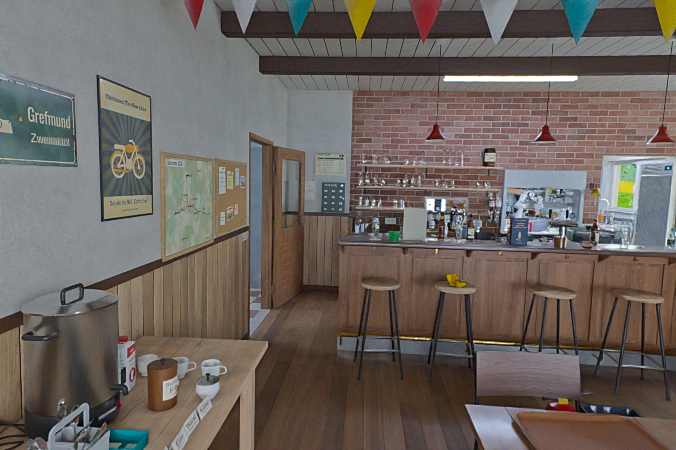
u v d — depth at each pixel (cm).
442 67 435.5
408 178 610.2
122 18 201.8
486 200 605.5
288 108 612.4
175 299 266.1
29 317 133.2
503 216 599.9
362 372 370.0
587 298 396.9
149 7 225.6
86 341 136.6
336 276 631.0
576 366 207.4
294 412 304.7
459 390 343.5
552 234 596.4
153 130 232.4
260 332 459.3
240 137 390.1
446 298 406.0
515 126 593.3
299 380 352.7
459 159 602.9
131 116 209.6
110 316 143.6
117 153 198.9
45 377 133.6
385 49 415.1
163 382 153.9
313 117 611.1
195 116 287.7
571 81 529.1
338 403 318.2
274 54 441.2
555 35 322.1
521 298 401.1
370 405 316.5
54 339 132.7
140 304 224.9
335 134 611.2
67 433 126.0
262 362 385.0
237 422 290.9
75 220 173.0
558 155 593.2
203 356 202.2
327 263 630.0
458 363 394.4
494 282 401.4
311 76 529.7
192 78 281.3
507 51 414.3
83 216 177.7
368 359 397.2
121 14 200.9
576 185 588.0
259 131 457.6
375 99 602.9
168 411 154.9
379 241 386.6
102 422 142.7
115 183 198.0
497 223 607.4
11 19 141.1
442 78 490.3
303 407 311.5
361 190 616.5
